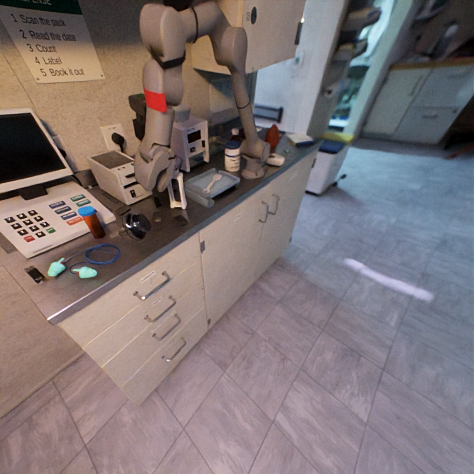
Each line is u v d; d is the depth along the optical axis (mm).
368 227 2198
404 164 3023
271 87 2378
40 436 1177
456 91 3009
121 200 871
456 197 2473
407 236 2096
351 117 3314
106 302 653
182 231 757
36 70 762
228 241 1033
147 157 625
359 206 2443
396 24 2779
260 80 2417
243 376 1293
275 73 2301
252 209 1066
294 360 1351
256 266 1496
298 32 1137
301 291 1688
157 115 565
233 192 934
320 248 2011
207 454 1093
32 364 1210
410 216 2293
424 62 3021
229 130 1432
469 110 3494
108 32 849
